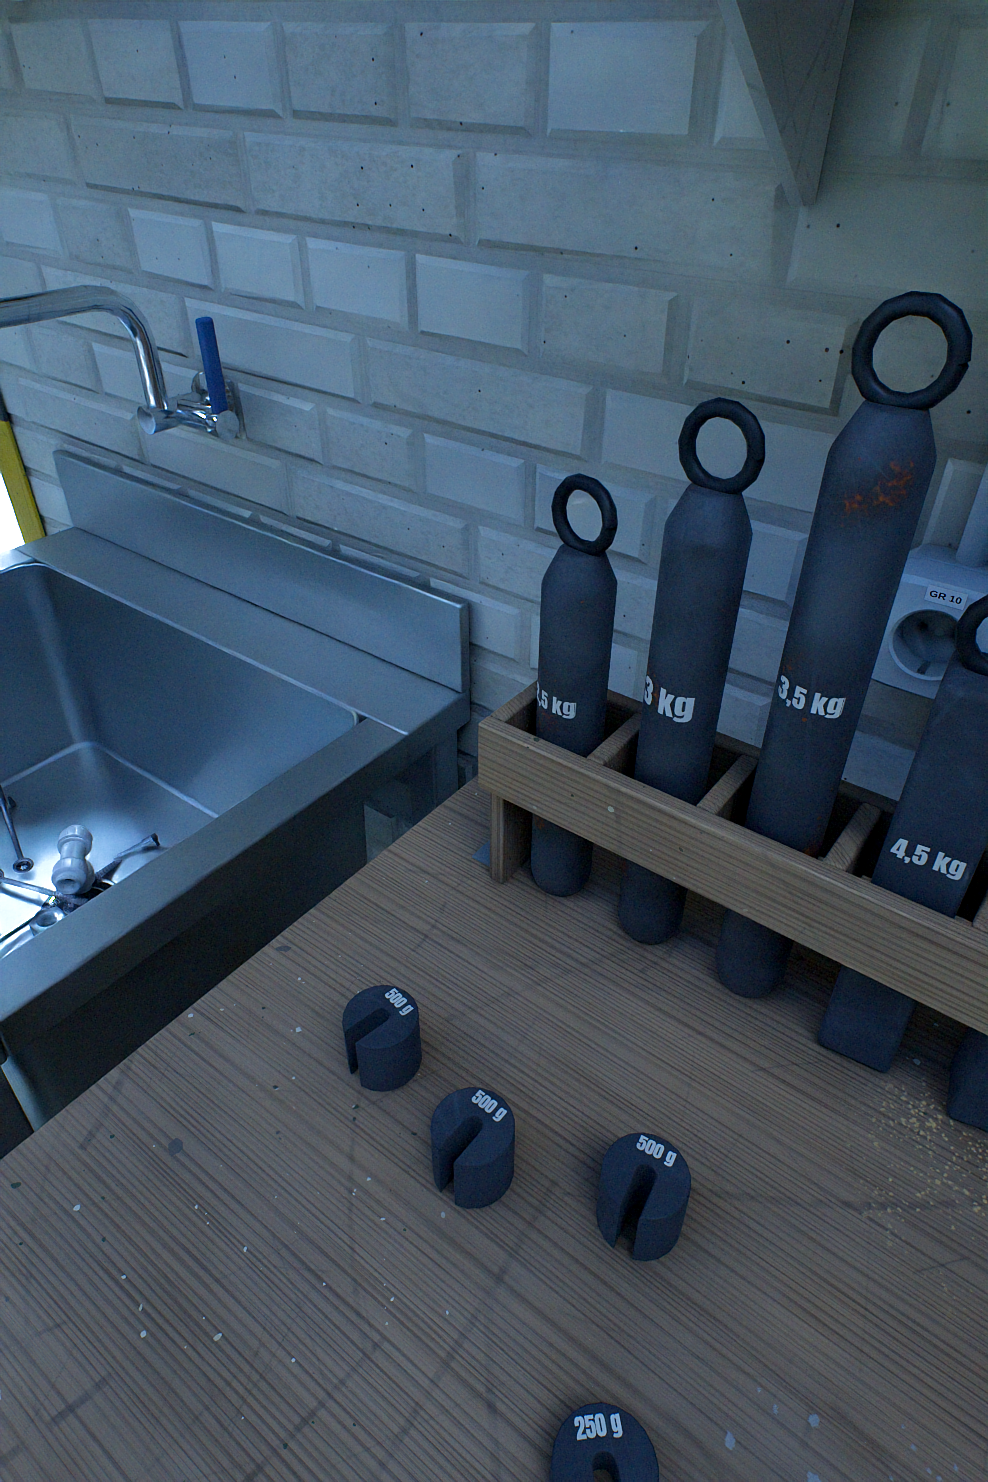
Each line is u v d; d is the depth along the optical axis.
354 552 0.855
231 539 0.933
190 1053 0.533
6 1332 0.420
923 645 0.535
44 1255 0.446
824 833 0.490
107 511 1.053
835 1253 0.448
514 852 0.638
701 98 0.505
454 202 0.620
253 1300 0.430
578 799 0.533
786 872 0.465
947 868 0.434
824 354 0.525
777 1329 0.422
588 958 0.590
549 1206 0.464
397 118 0.620
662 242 0.551
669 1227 0.429
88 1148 0.488
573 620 0.500
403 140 0.625
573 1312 0.426
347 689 0.838
